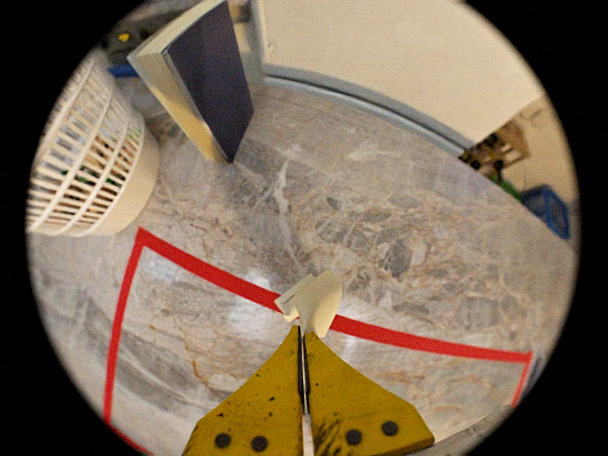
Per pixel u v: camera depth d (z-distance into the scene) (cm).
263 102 28.0
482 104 24.3
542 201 76.5
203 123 16.8
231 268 22.7
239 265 22.8
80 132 9.7
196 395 18.8
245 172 25.2
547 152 58.3
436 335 21.7
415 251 24.0
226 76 16.5
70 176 10.2
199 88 13.4
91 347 18.4
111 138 20.7
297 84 39.7
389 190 25.6
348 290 22.7
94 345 18.5
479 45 15.5
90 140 11.0
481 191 26.8
